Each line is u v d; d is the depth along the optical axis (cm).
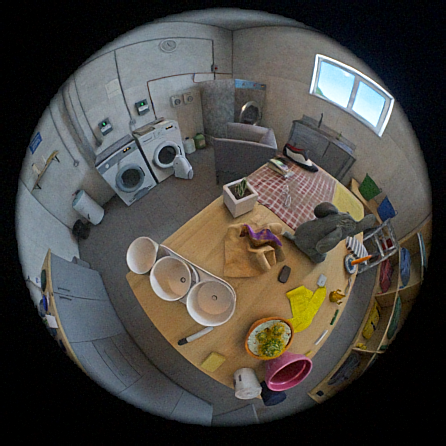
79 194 96.1
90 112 53.5
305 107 126.4
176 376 46.9
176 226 142.0
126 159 114.5
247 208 48.1
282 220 48.5
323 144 119.0
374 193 88.1
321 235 31.1
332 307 27.8
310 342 21.8
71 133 46.3
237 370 18.8
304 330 25.4
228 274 37.4
